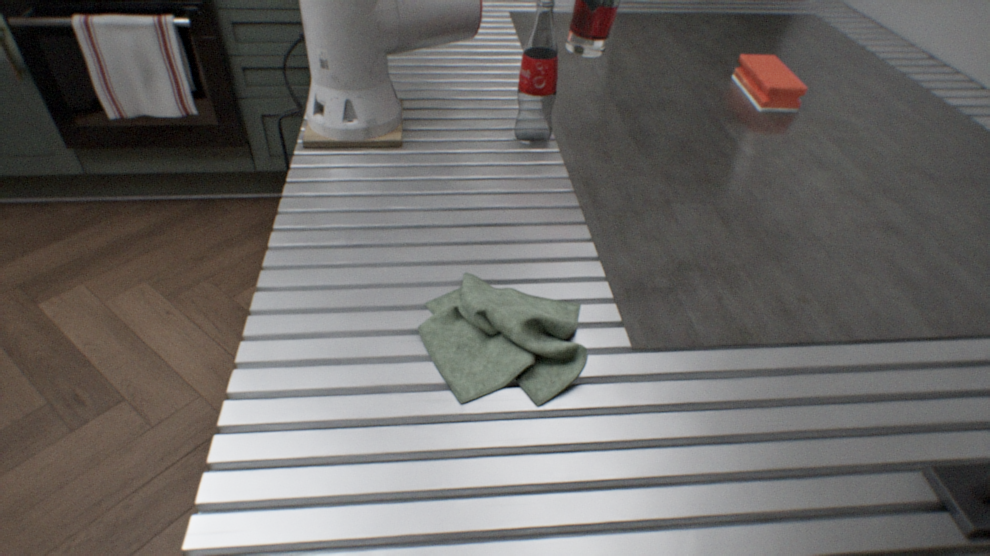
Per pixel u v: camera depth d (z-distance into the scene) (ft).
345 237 2.453
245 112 6.722
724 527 1.582
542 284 2.278
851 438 1.805
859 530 1.588
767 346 2.112
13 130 6.654
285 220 2.526
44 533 4.399
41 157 6.879
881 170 3.001
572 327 2.049
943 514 1.631
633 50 4.106
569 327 2.041
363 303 2.168
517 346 1.968
